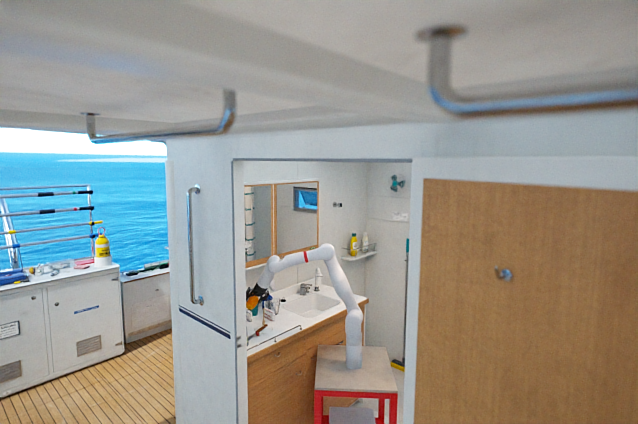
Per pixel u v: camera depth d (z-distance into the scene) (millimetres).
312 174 2971
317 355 2303
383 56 513
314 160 1369
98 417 2762
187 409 2220
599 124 809
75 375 3294
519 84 665
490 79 657
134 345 3826
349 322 2127
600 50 480
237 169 1729
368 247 3611
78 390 3082
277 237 2554
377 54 503
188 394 2195
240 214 1763
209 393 2030
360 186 3479
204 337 2016
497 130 947
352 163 3356
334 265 2188
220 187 1795
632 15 364
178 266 2146
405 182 3281
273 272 2142
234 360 1839
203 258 1955
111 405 2897
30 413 2802
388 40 444
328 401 2595
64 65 571
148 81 687
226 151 1738
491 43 454
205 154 1859
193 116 1258
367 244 3507
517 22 384
